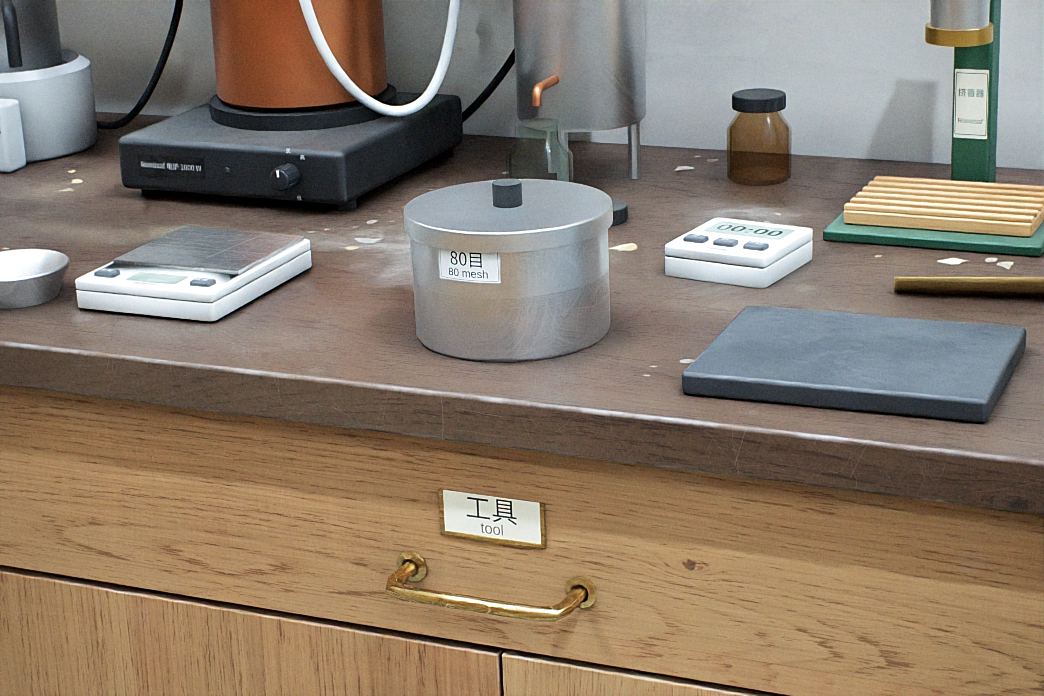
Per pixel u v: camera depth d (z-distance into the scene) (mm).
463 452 1240
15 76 1769
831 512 1156
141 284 1364
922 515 1135
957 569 1136
